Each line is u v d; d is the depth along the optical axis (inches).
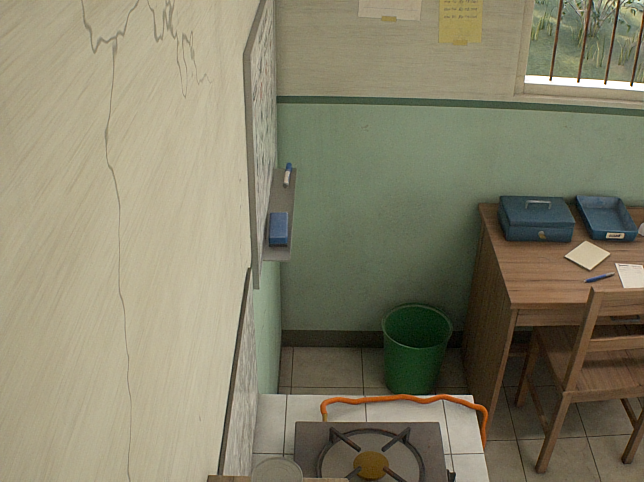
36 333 15.79
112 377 22.02
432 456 62.10
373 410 70.92
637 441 99.69
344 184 108.37
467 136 103.56
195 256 37.37
